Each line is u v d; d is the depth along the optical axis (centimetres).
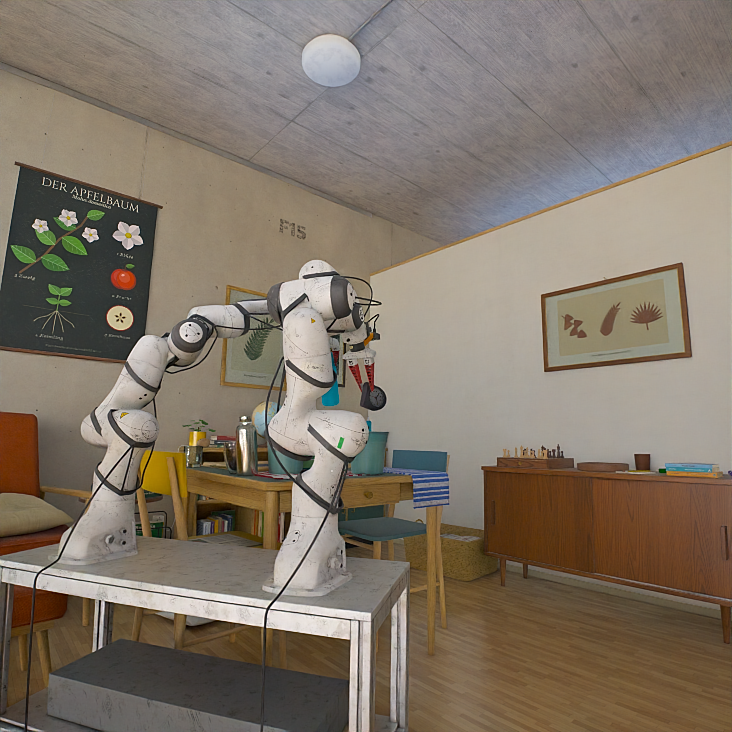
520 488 267.2
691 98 290.3
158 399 311.8
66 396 276.4
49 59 267.3
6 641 111.3
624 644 191.9
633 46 252.9
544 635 202.6
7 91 269.2
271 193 387.3
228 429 342.1
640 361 258.4
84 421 131.2
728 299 231.0
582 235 294.4
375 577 108.3
